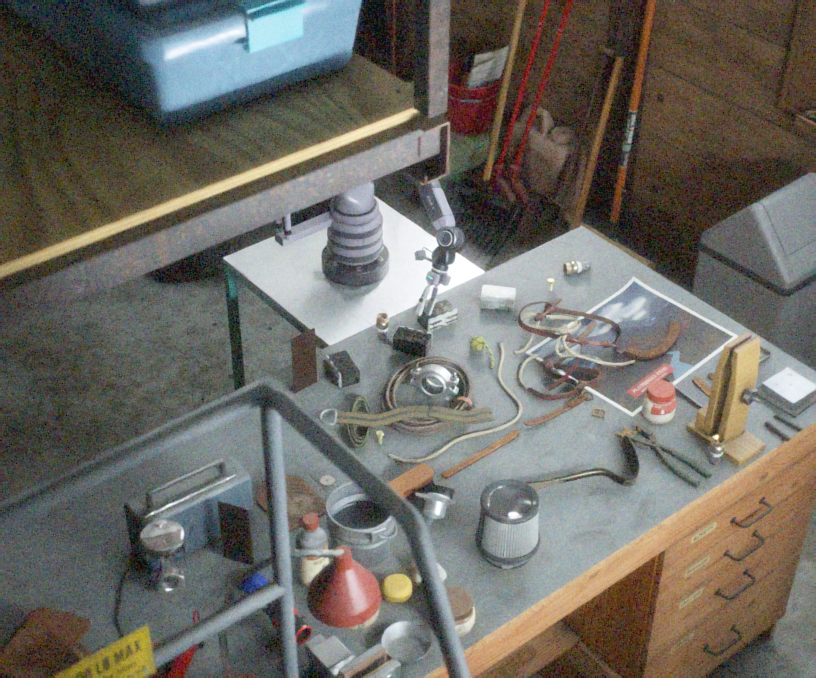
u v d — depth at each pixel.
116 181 2.047
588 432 3.405
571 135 5.603
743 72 4.872
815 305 4.636
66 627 2.835
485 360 3.620
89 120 2.188
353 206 3.965
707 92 5.043
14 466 4.654
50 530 3.119
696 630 3.659
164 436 1.762
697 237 5.377
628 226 5.672
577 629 3.739
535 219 5.680
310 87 2.285
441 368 3.459
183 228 2.010
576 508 3.198
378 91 2.277
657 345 3.678
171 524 2.899
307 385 3.521
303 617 2.825
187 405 4.911
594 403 3.491
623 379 3.565
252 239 5.424
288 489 3.226
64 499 1.692
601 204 5.571
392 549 3.088
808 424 3.440
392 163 2.225
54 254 1.920
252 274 4.125
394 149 2.212
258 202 2.080
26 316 1.907
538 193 5.608
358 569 2.543
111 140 2.140
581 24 5.427
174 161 2.094
